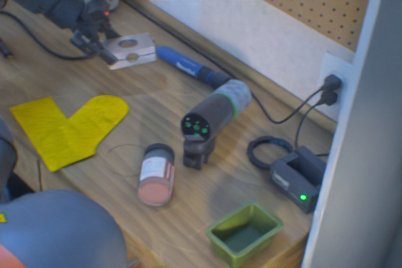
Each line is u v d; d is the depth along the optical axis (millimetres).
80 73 1688
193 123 1405
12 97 1603
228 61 1746
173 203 1399
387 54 1072
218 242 1262
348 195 1268
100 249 905
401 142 1309
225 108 1452
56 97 1615
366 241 1474
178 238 1334
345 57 1488
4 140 996
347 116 1098
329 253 1360
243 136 1563
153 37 1822
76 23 1486
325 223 1264
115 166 1464
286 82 1646
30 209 898
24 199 922
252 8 1628
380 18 995
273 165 1430
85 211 920
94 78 1677
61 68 1696
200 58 1769
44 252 864
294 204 1422
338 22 1434
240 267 1294
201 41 1790
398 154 1331
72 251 879
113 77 1686
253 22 1644
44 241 869
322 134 1588
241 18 1668
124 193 1410
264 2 1593
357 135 1155
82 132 1529
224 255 1278
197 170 1473
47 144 1491
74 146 1492
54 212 897
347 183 1235
